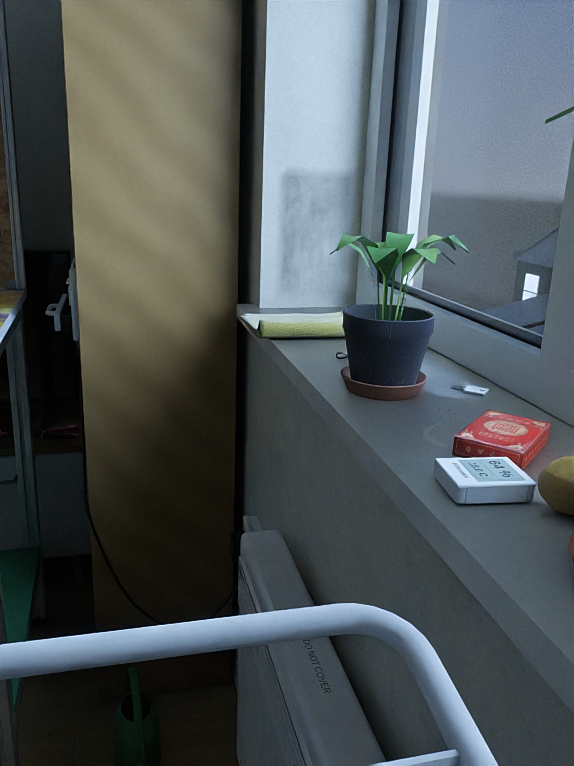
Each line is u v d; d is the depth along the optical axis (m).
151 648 0.246
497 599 0.394
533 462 0.569
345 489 0.769
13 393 1.521
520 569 0.408
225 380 1.318
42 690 1.497
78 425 1.843
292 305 1.222
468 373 0.833
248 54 1.221
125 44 1.104
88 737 1.377
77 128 1.124
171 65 1.130
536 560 0.419
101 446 1.296
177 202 1.197
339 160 1.165
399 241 0.744
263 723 0.861
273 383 1.116
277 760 0.784
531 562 0.416
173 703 1.474
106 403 1.274
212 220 1.221
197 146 1.178
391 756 0.660
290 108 1.120
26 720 1.414
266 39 1.081
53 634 1.680
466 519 0.467
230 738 1.388
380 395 0.712
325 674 0.708
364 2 1.099
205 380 1.308
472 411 0.692
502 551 0.428
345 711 0.660
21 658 0.235
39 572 1.611
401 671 0.628
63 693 1.491
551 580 0.398
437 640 0.552
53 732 1.386
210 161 1.190
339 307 1.239
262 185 1.148
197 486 1.370
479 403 0.719
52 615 1.751
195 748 1.360
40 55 1.788
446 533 0.454
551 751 0.406
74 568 1.875
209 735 1.393
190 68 1.138
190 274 1.240
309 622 0.261
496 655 0.463
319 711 0.658
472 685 0.497
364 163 1.177
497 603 0.394
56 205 1.906
